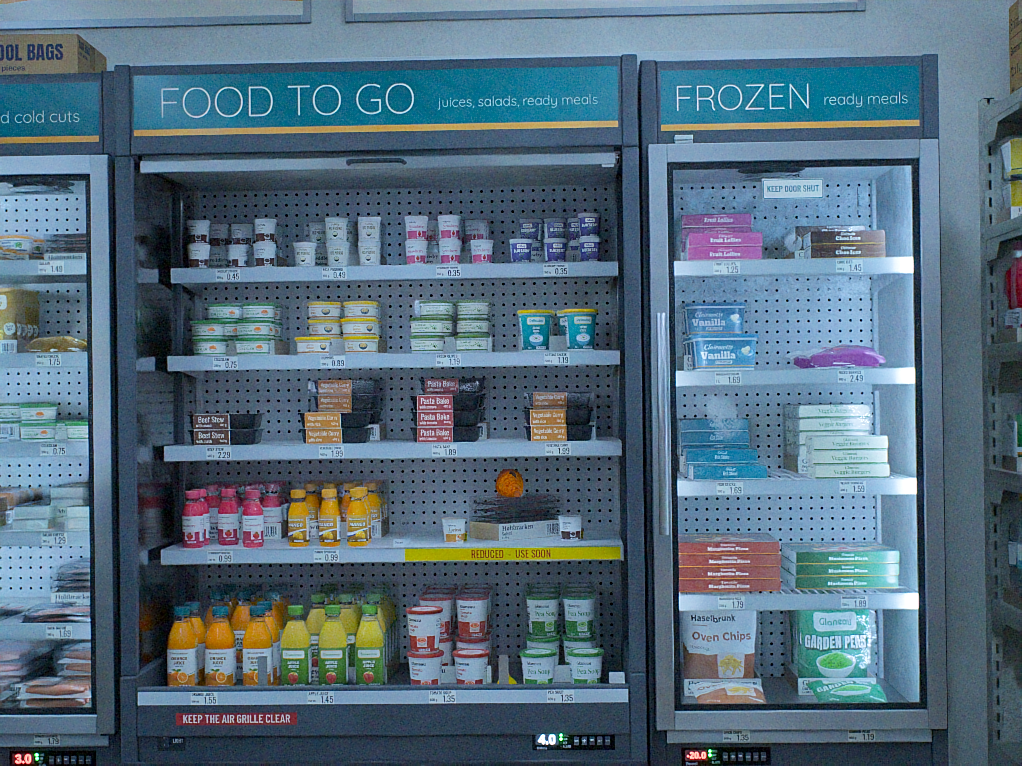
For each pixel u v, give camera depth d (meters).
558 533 4.255
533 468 4.436
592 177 4.279
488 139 3.774
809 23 4.547
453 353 4.090
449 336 4.254
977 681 4.518
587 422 4.066
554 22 4.573
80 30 4.623
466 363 4.088
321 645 3.929
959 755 4.519
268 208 4.467
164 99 3.802
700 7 4.546
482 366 4.087
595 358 4.076
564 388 4.434
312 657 4.142
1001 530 4.459
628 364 3.759
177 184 4.295
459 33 4.583
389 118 3.782
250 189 4.433
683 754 3.825
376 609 3.955
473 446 4.041
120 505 3.801
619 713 3.745
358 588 4.318
